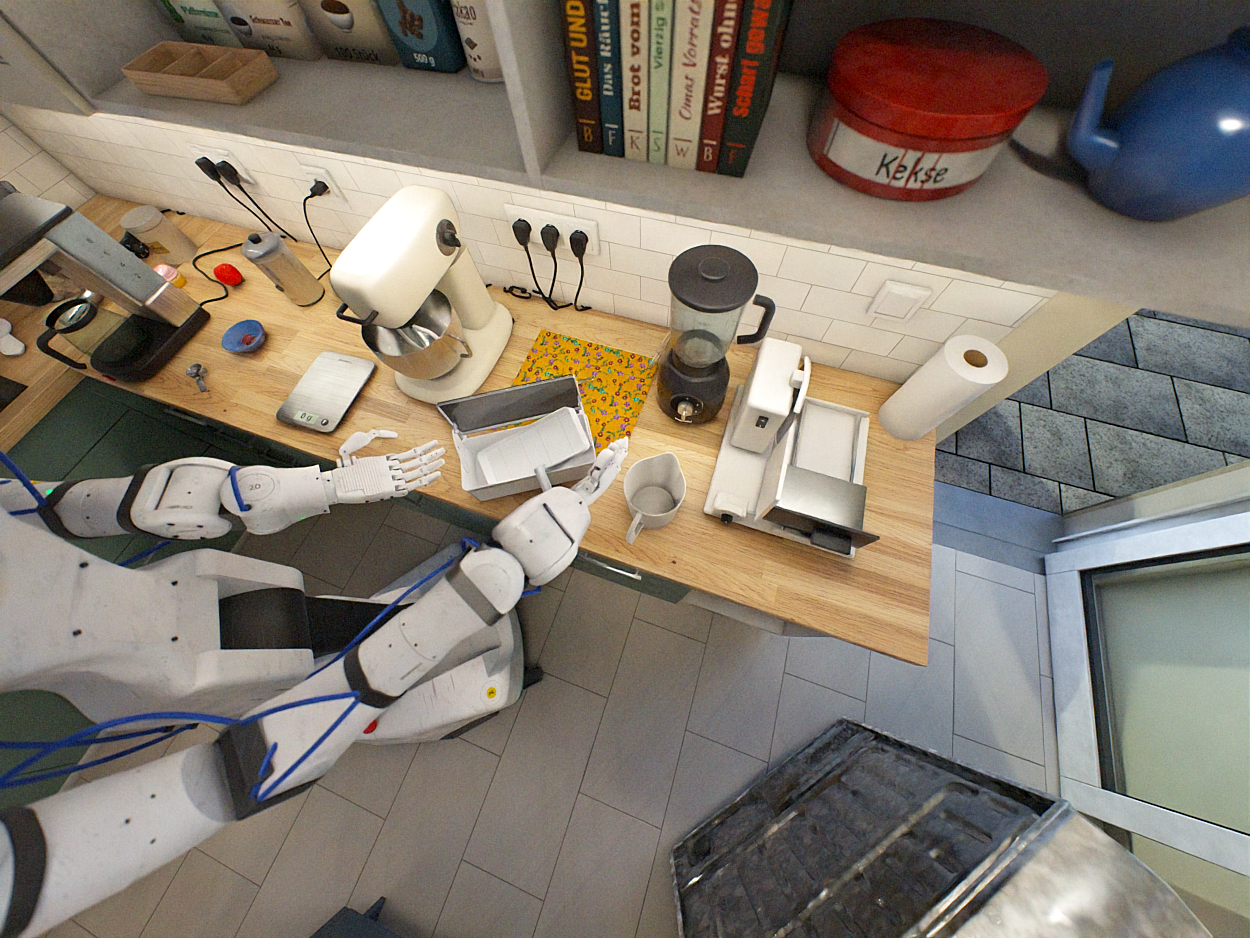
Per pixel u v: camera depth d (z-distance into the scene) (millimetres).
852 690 1492
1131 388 1986
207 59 609
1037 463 1840
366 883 1310
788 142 483
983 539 1705
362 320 741
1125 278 375
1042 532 1708
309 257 1254
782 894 860
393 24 546
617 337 1075
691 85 396
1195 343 2086
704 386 839
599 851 1326
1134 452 1844
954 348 745
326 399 1003
